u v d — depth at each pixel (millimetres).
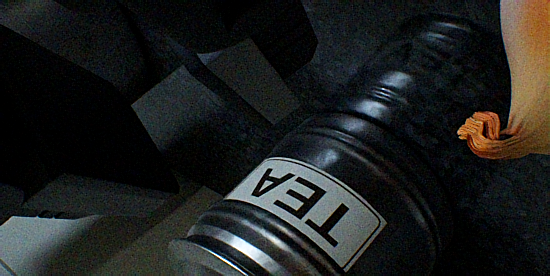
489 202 249
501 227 254
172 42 59
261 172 263
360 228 237
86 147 69
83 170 64
